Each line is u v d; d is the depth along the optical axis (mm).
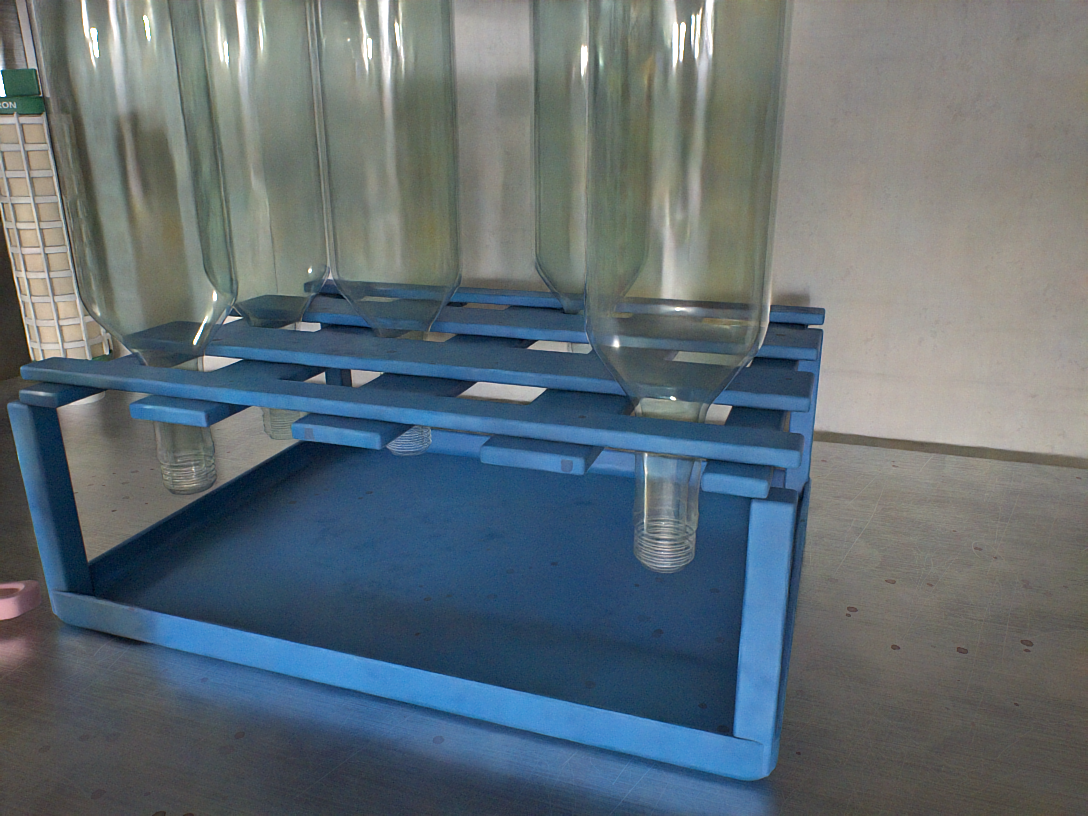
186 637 421
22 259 757
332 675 396
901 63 655
